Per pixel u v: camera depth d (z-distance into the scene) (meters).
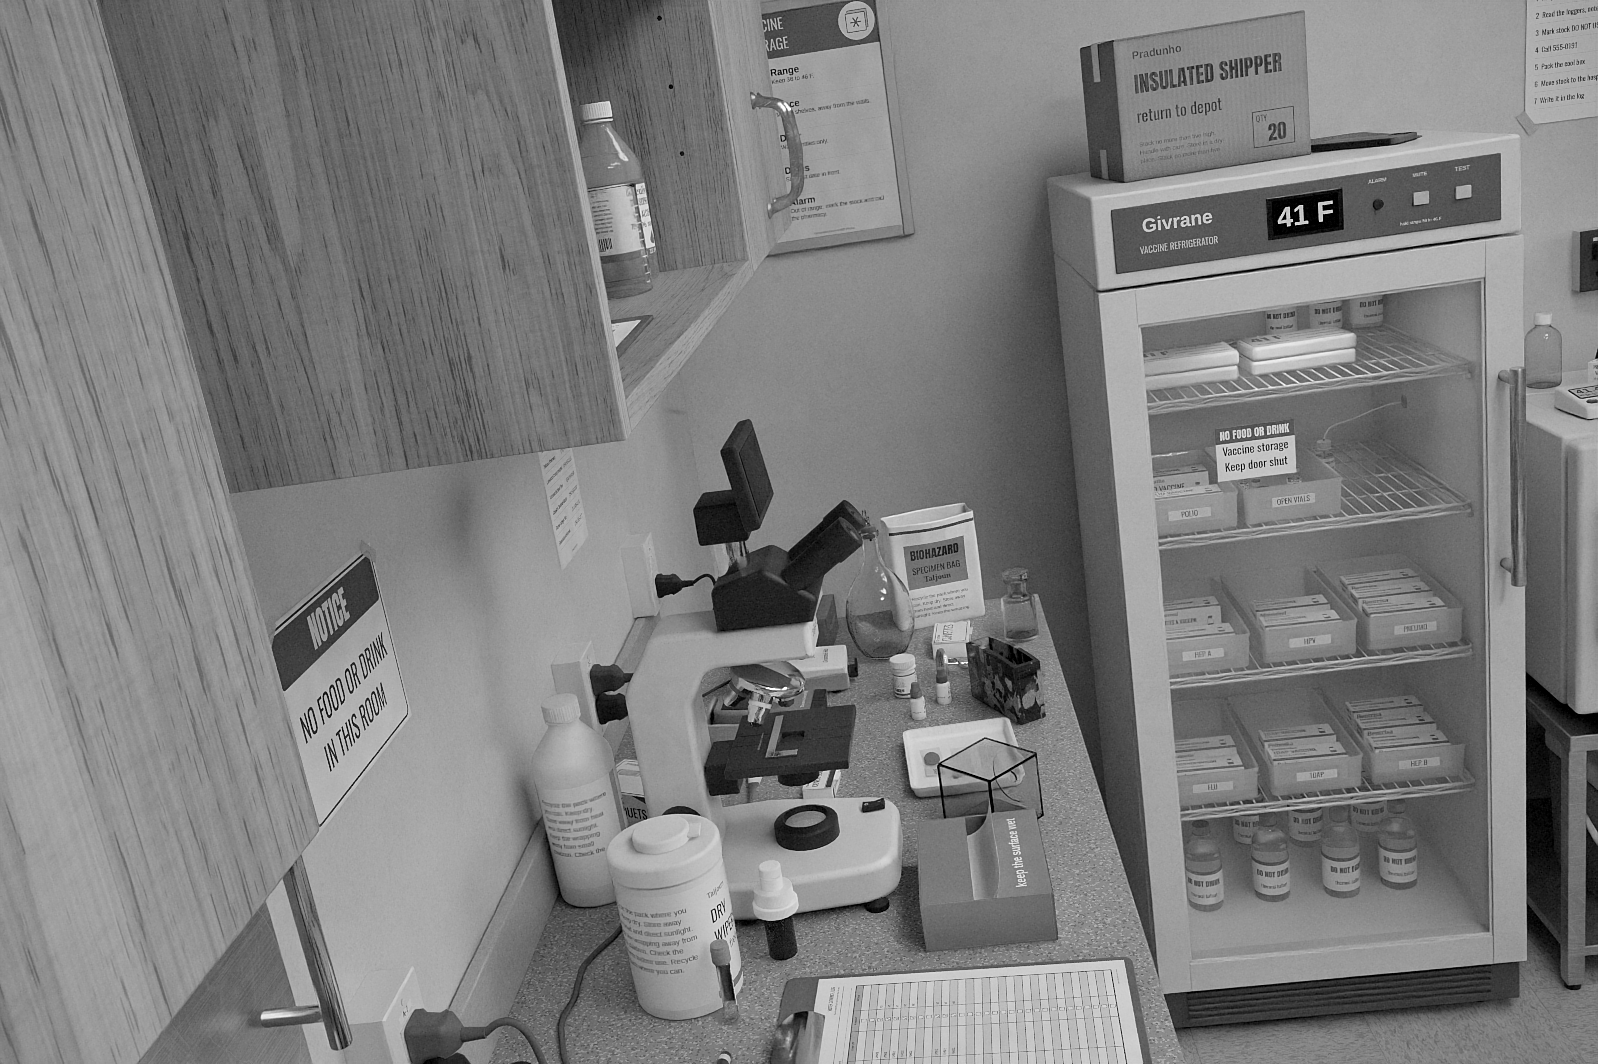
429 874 1.251
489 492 1.556
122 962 0.258
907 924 1.403
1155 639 2.317
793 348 2.870
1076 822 1.545
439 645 1.346
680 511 2.705
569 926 1.496
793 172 1.710
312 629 1.080
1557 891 2.681
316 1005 0.756
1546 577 2.460
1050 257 2.787
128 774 0.267
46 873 0.240
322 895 1.044
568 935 1.479
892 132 2.721
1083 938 1.336
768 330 2.862
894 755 1.771
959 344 2.847
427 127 0.706
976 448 2.907
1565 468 2.345
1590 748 2.401
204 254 0.731
